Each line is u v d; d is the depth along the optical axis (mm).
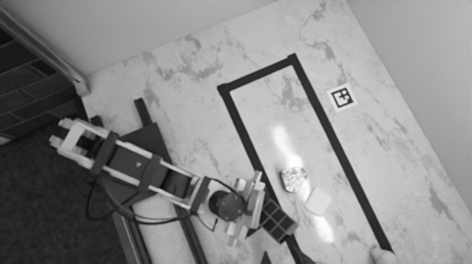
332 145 1108
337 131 1120
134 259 1022
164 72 1174
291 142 1111
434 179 1079
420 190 1070
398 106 1142
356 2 1185
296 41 1204
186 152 1103
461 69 859
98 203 1783
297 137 1115
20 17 813
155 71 1175
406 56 1046
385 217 1049
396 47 1075
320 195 1052
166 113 1137
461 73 864
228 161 1095
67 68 1027
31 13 821
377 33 1142
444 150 1052
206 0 1067
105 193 630
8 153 1851
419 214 1051
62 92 1647
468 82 854
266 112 1137
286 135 1117
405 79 1098
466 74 850
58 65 1008
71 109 1844
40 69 1410
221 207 666
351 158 1097
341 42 1203
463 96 889
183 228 1013
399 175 1082
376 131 1120
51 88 1574
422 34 942
